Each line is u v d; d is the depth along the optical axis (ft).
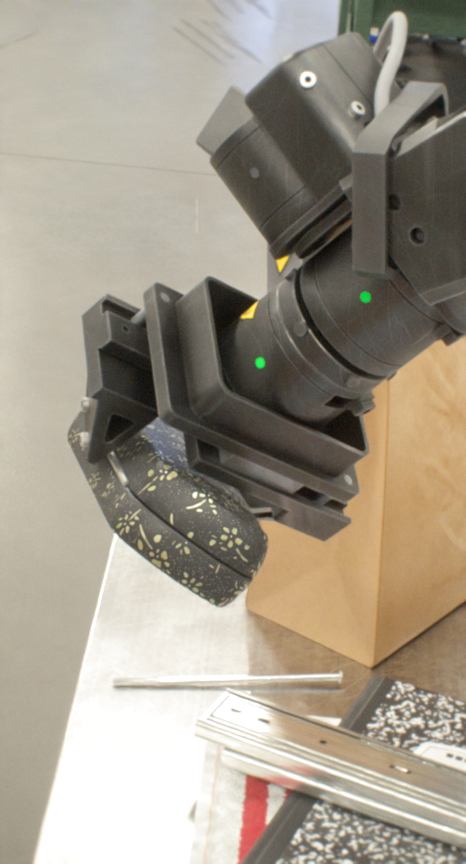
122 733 3.972
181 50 19.544
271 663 4.255
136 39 19.782
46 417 11.843
